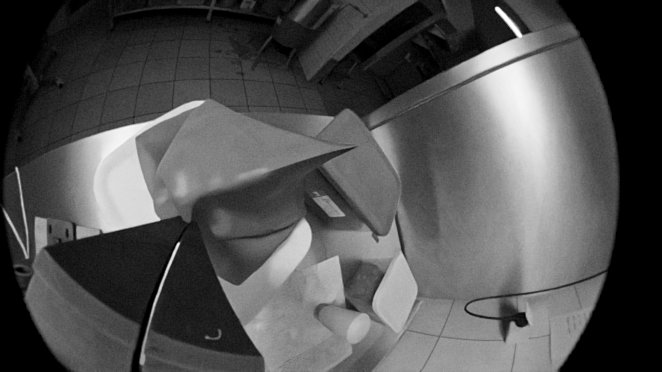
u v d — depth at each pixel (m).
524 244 0.194
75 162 0.091
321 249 0.328
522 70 0.126
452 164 0.358
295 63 1.731
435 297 0.424
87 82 0.380
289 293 0.267
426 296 0.453
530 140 0.167
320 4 0.861
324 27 1.359
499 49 0.154
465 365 0.141
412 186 0.466
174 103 0.909
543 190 0.150
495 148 0.254
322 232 0.339
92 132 0.483
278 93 1.480
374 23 1.002
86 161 0.108
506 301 0.218
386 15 0.900
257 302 0.128
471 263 0.329
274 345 0.220
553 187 0.122
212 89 1.104
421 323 0.375
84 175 0.104
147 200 0.097
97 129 0.512
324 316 0.248
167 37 0.856
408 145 0.451
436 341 0.274
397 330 0.266
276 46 1.626
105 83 0.516
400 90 3.014
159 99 0.837
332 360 0.269
